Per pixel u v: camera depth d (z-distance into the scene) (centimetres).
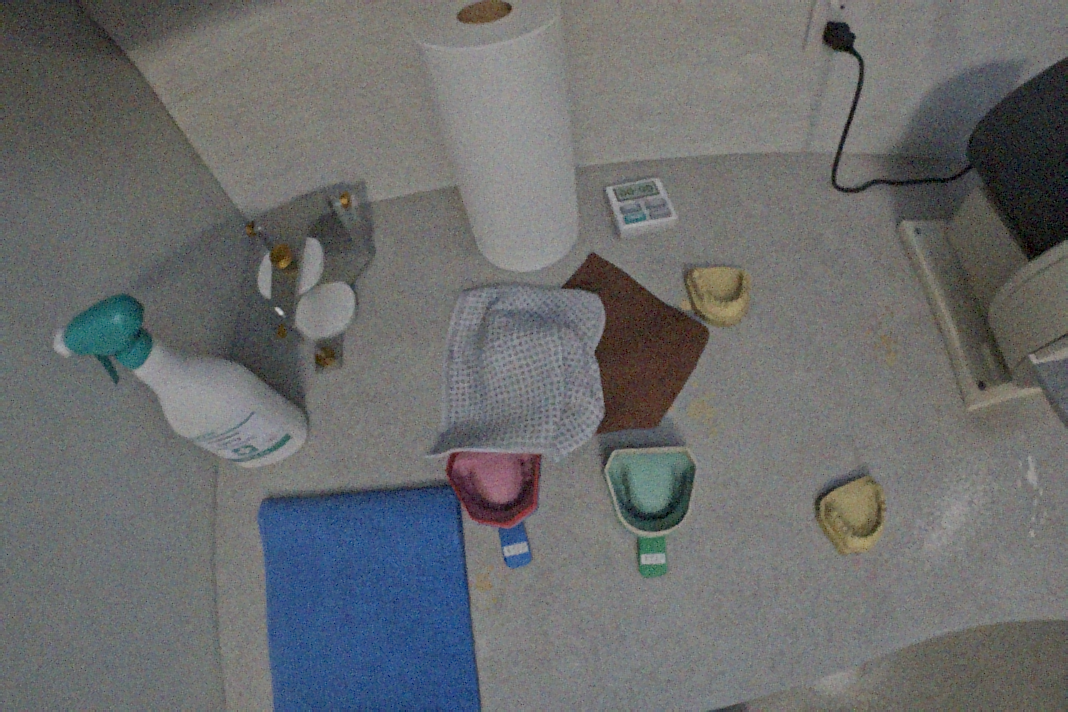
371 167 59.5
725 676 38.5
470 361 52.7
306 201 51.3
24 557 25.6
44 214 29.4
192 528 45.2
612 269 56.1
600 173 62.6
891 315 50.6
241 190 58.7
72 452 30.5
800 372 49.3
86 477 31.5
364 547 45.9
